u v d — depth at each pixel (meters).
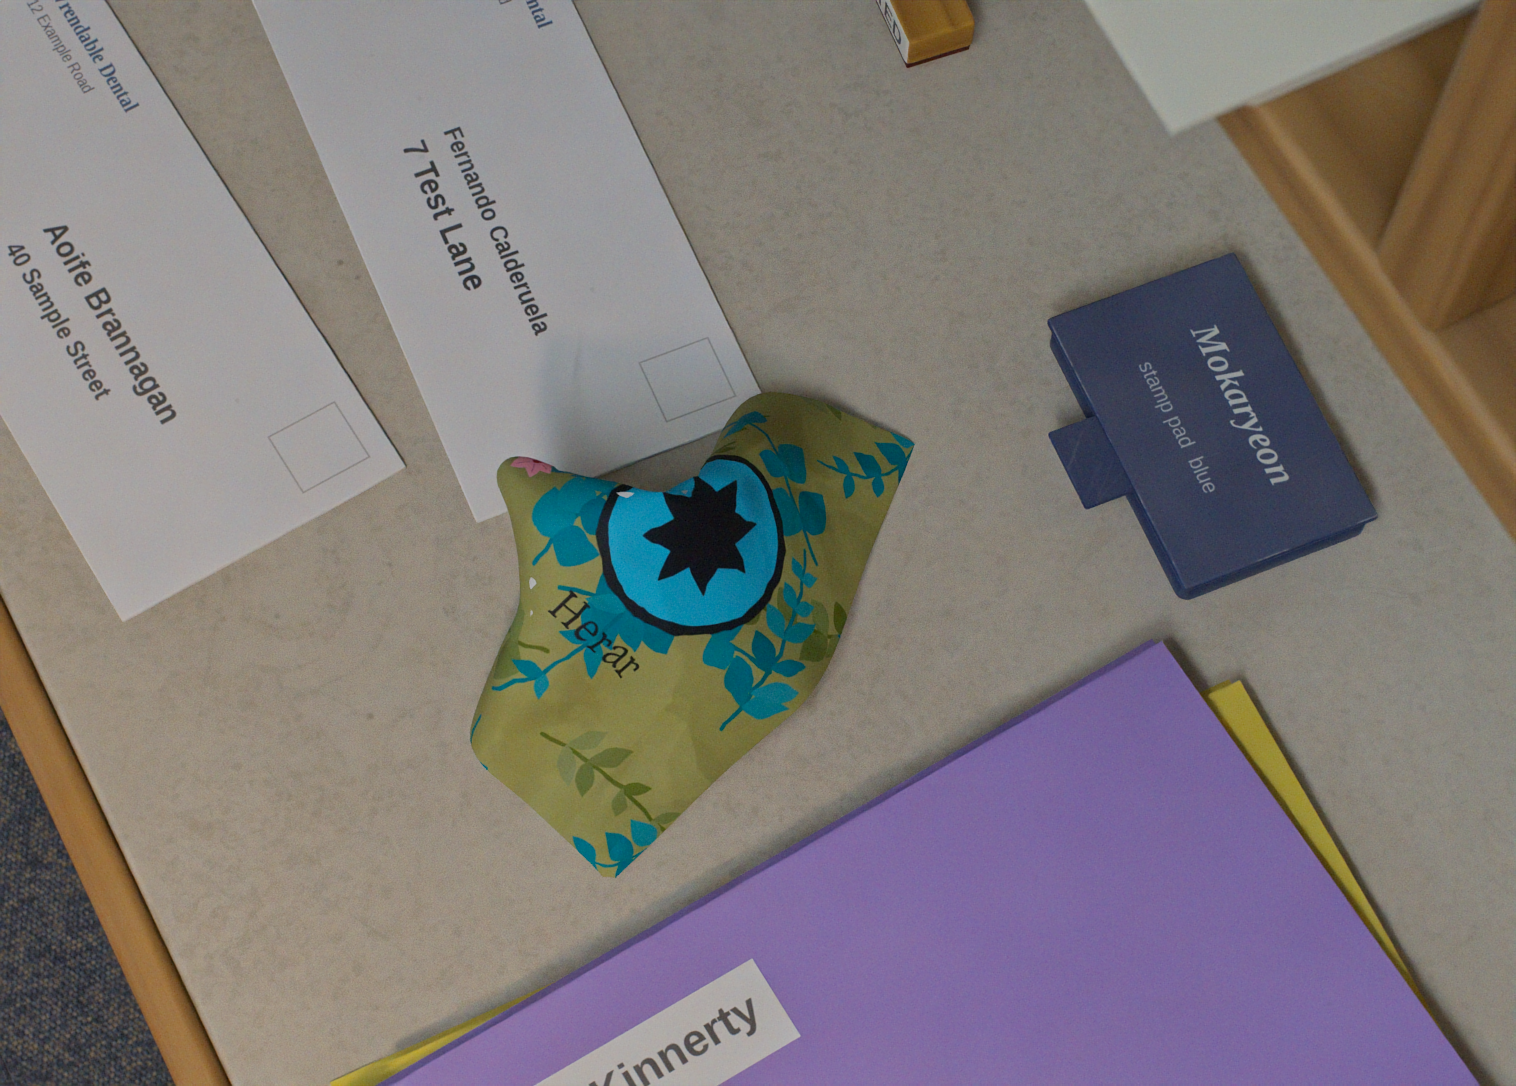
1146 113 0.991
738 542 0.870
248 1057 0.855
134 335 0.951
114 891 0.875
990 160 0.983
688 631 0.869
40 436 0.935
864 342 0.954
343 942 0.869
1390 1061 0.841
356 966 0.866
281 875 0.878
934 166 0.982
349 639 0.909
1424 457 0.939
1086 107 0.992
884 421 0.942
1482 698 0.905
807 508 0.899
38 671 0.906
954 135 0.987
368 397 0.944
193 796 0.888
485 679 0.904
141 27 1.002
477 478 0.930
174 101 0.990
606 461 0.933
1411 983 0.858
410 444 0.937
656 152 0.983
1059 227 0.973
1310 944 0.855
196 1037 0.857
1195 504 0.914
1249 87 0.313
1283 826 0.870
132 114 0.985
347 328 0.955
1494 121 0.273
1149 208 0.976
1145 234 0.972
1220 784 0.876
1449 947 0.872
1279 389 0.931
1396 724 0.901
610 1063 0.839
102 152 0.979
